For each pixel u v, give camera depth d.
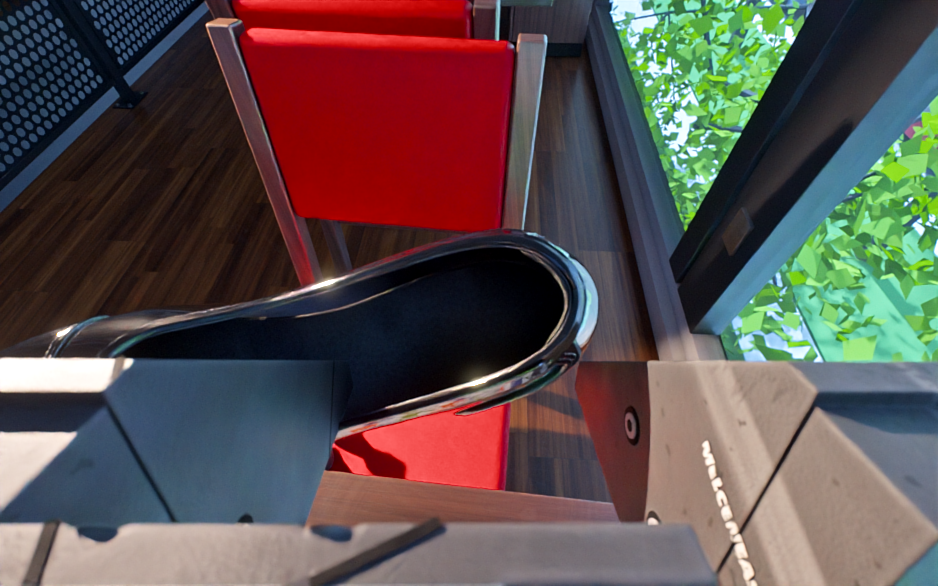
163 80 2.198
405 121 0.561
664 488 0.078
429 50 0.499
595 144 1.856
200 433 0.059
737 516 0.057
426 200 0.644
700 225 1.090
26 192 1.683
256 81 0.549
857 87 0.636
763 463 0.052
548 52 2.318
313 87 0.545
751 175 0.885
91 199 1.657
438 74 0.515
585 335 0.102
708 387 0.064
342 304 0.171
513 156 0.582
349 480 0.347
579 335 0.094
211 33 0.519
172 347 0.186
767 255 0.868
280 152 0.617
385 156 0.601
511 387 0.098
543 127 1.934
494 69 0.504
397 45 0.502
